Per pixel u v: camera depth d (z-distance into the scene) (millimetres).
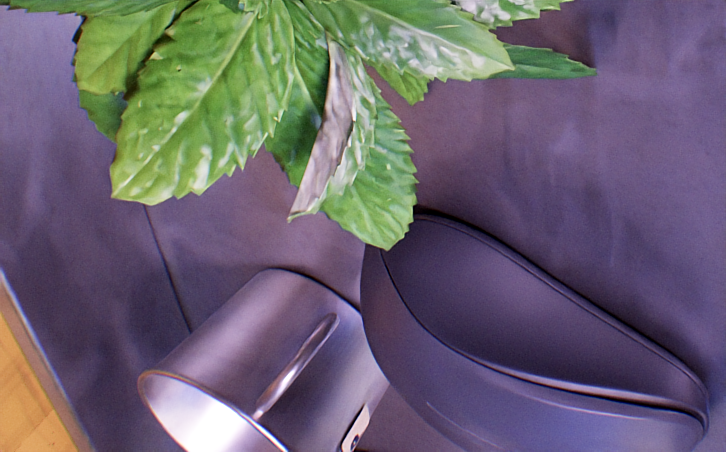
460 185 302
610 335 295
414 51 214
